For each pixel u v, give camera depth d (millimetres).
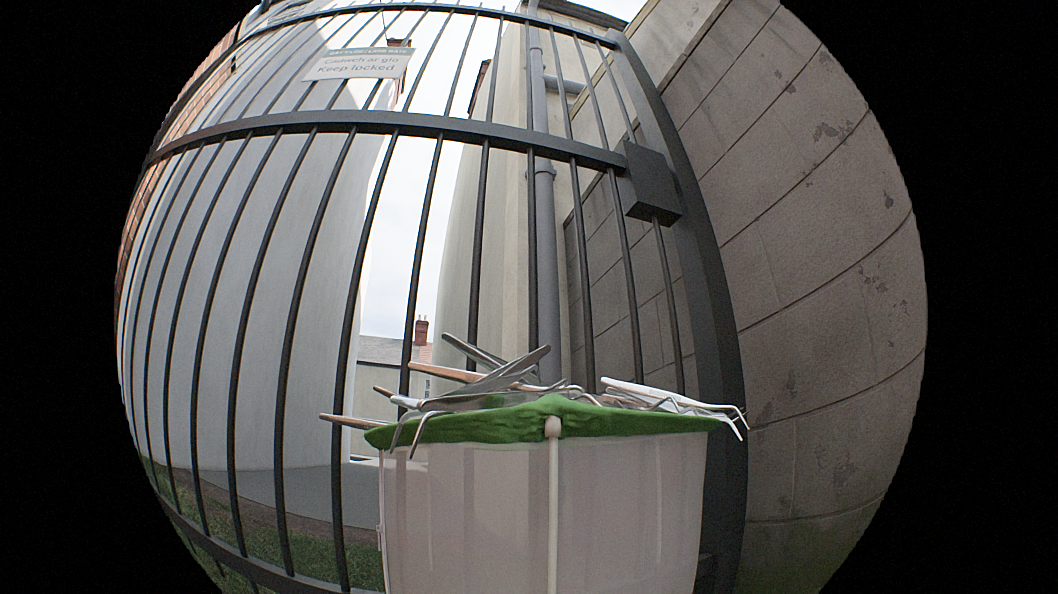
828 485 399
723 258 822
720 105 785
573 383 1644
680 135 992
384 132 742
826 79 353
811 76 406
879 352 346
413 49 850
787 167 586
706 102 844
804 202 550
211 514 746
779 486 533
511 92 2668
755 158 687
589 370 654
